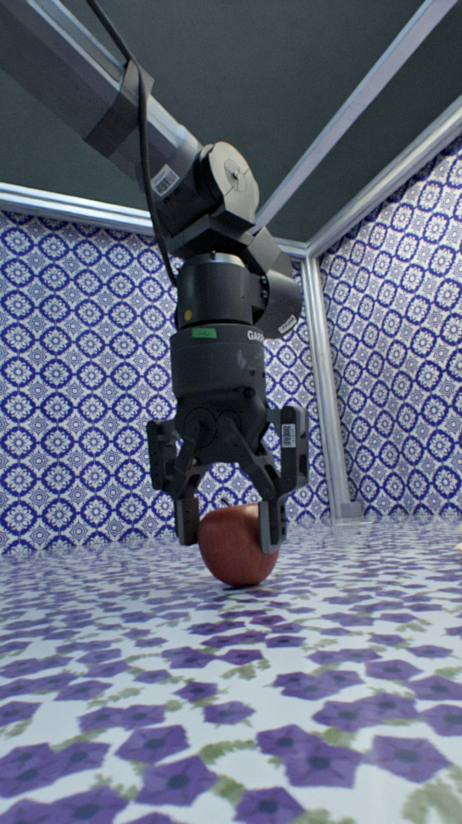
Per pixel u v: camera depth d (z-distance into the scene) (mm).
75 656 210
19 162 1832
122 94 288
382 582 316
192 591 342
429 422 971
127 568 507
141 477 1016
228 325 320
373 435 1134
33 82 281
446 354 937
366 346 1159
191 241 347
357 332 1185
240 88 1585
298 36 1423
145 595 342
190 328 324
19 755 126
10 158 1808
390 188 1038
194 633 231
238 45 1435
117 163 328
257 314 379
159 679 173
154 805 100
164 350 1108
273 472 336
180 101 1617
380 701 140
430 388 970
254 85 1578
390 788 99
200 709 145
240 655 192
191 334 323
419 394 996
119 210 1074
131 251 1119
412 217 1018
